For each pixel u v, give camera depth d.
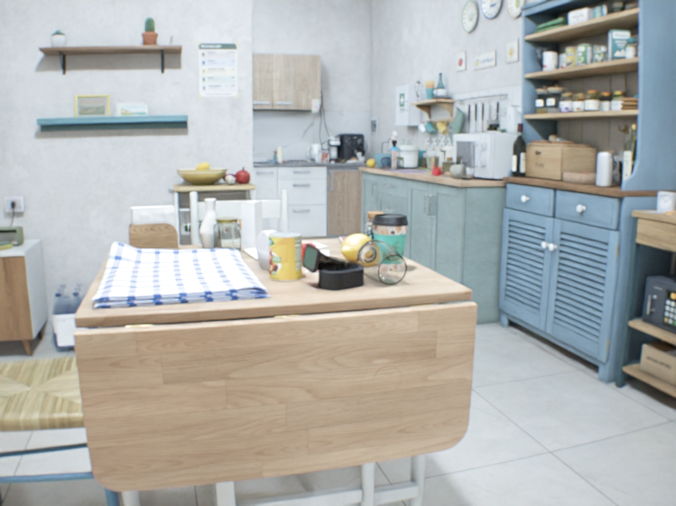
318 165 5.771
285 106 5.854
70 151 3.000
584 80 2.970
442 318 1.186
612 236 2.390
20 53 2.843
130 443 1.056
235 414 1.102
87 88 2.970
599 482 1.705
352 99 6.352
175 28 3.040
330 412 1.154
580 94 2.764
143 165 3.116
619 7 2.549
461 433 1.248
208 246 1.681
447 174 3.557
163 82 3.072
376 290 1.224
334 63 6.234
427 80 4.958
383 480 1.783
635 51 2.380
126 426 1.049
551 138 3.123
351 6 6.178
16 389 1.368
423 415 1.213
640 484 1.670
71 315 2.837
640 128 2.307
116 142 3.058
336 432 1.165
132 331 1.026
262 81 5.752
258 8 5.926
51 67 2.900
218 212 2.223
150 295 1.102
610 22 2.493
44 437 1.983
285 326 1.100
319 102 5.938
